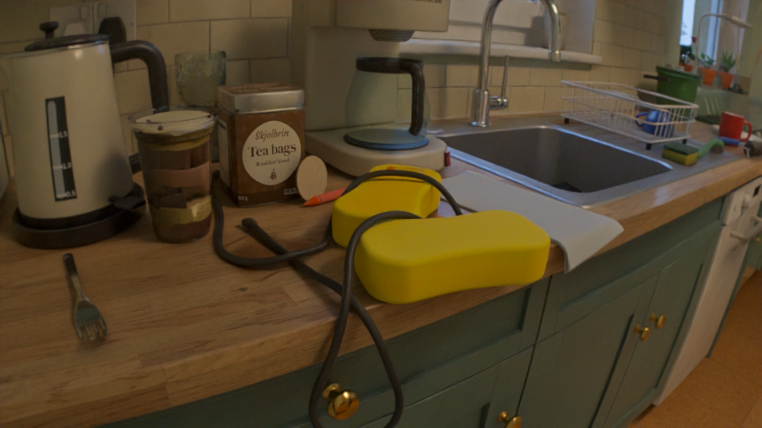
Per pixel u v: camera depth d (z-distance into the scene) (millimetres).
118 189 504
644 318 910
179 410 383
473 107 1064
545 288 621
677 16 1674
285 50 879
